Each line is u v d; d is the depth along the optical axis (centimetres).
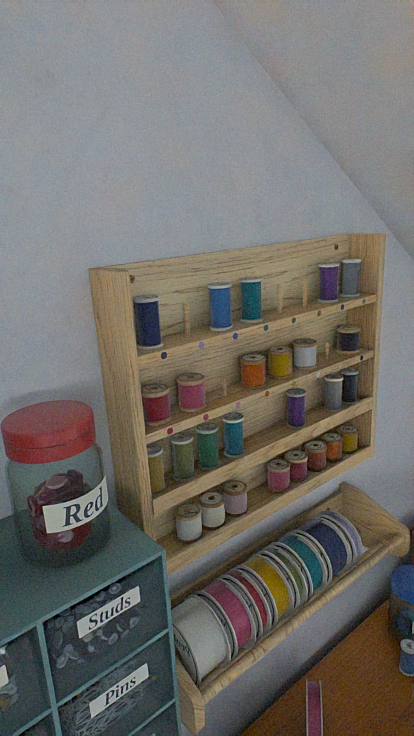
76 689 35.9
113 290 41.5
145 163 45.9
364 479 82.4
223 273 53.6
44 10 38.1
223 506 56.3
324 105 53.6
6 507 44.1
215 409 50.8
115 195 44.6
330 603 83.4
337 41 45.3
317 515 69.3
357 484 81.3
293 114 56.2
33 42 38.1
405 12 40.1
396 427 85.7
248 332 51.5
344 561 65.2
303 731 70.3
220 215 52.5
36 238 41.0
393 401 83.3
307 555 62.1
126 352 42.5
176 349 46.1
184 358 52.6
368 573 89.8
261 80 52.4
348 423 73.4
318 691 65.9
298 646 79.7
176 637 52.4
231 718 72.0
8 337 41.2
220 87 49.4
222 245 53.5
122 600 36.9
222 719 70.7
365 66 46.6
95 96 41.8
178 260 49.6
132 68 43.3
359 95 50.3
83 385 46.4
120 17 41.8
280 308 56.7
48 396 44.5
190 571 60.6
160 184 47.3
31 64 38.3
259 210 55.9
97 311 44.7
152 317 44.9
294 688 76.3
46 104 39.5
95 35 40.8
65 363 44.8
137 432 44.9
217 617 53.1
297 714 72.5
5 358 41.4
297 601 59.3
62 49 39.5
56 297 43.1
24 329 41.9
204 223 51.4
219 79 49.1
